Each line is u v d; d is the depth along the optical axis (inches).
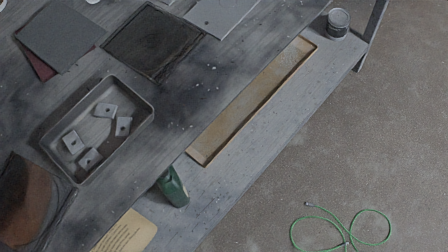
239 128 50.77
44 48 23.77
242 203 55.69
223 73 23.62
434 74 64.67
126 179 20.89
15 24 25.65
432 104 62.24
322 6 25.84
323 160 58.31
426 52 66.58
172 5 25.93
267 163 49.54
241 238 53.66
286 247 53.12
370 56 66.07
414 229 53.90
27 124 22.30
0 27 25.60
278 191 56.39
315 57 55.46
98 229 19.75
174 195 41.52
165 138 21.87
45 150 20.55
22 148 21.65
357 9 70.49
